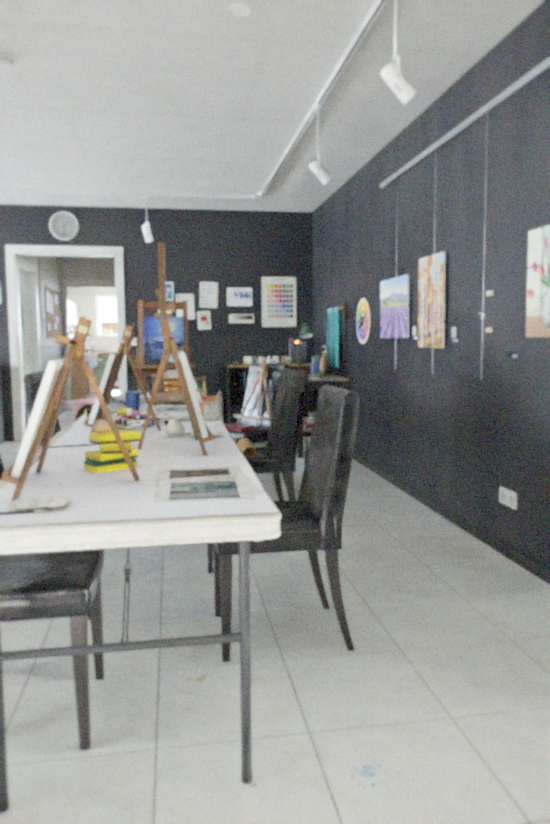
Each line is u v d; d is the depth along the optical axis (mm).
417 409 4672
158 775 1735
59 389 1762
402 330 4844
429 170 4363
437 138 4223
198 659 2366
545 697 2100
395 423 5139
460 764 1772
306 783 1700
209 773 1742
